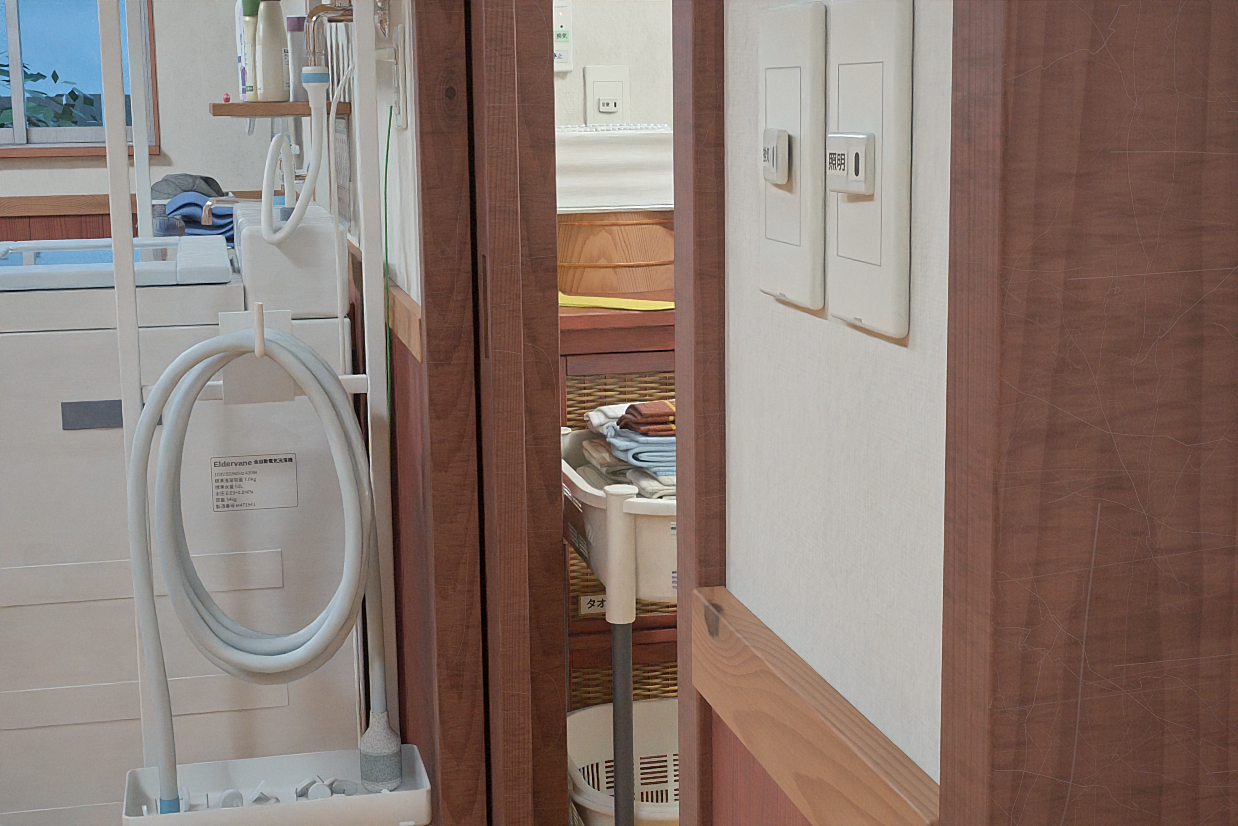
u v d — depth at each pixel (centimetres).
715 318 86.8
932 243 61.6
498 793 200.4
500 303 188.2
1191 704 56.7
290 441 233.5
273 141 231.7
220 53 473.4
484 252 190.1
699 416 87.4
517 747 196.5
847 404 70.7
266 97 291.9
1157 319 54.3
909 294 63.9
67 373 226.0
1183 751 56.9
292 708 239.3
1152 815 57.1
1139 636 55.9
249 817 200.2
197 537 232.9
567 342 241.0
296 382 209.2
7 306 223.2
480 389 198.1
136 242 269.6
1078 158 52.9
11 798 233.1
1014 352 53.4
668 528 196.1
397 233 232.6
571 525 232.8
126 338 203.9
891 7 62.3
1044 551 54.7
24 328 224.0
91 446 228.1
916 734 65.4
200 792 213.7
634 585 198.0
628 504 195.2
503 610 193.6
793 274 74.2
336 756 216.7
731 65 83.7
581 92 282.7
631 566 197.1
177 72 471.9
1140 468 55.0
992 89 52.8
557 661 204.0
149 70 475.5
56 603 230.3
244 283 229.6
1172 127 53.4
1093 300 53.7
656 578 198.2
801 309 75.6
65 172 469.8
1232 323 54.9
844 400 71.0
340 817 202.5
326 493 235.6
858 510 70.1
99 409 227.4
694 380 87.2
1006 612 54.8
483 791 204.6
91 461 228.4
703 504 88.2
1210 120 53.6
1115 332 54.1
